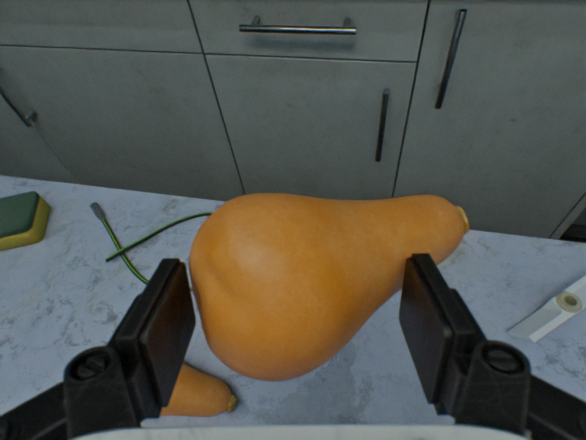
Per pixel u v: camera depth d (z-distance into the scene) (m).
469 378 0.083
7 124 1.082
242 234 0.110
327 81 0.723
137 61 0.793
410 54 0.643
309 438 0.065
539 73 0.617
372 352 0.349
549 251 0.396
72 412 0.079
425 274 0.114
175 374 0.118
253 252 0.107
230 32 0.690
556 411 0.081
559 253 0.394
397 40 0.629
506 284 0.378
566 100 0.642
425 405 0.318
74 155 1.127
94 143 1.056
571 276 0.377
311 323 0.108
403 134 0.821
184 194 1.153
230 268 0.109
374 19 0.611
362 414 0.318
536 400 0.084
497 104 0.678
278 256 0.107
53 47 0.822
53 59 0.844
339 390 0.332
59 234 0.474
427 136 0.769
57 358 0.374
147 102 0.881
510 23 0.569
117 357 0.092
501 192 0.842
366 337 0.358
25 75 0.906
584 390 0.314
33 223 0.458
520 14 0.557
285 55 0.700
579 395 0.312
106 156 1.092
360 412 0.319
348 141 0.829
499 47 0.600
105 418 0.077
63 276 0.434
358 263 0.119
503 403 0.077
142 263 0.435
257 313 0.106
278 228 0.111
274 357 0.109
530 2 0.542
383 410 0.319
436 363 0.101
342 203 0.137
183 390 0.305
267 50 0.701
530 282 0.377
